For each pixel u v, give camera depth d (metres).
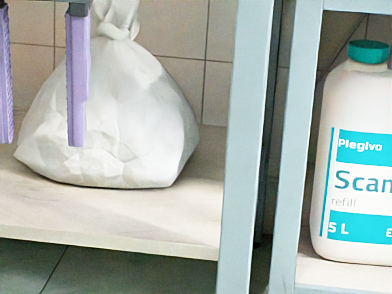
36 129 1.239
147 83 1.244
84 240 1.125
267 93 1.465
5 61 0.642
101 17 1.259
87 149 1.220
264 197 1.524
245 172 1.019
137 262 1.488
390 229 1.189
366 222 1.188
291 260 1.135
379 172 1.164
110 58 1.239
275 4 1.418
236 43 0.974
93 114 1.213
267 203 1.594
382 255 1.202
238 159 1.015
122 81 1.225
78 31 0.628
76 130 0.659
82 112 0.655
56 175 1.244
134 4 1.263
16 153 1.259
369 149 1.155
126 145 1.218
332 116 1.157
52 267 1.456
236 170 1.020
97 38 1.264
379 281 1.175
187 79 1.547
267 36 0.967
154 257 1.508
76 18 0.624
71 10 0.620
